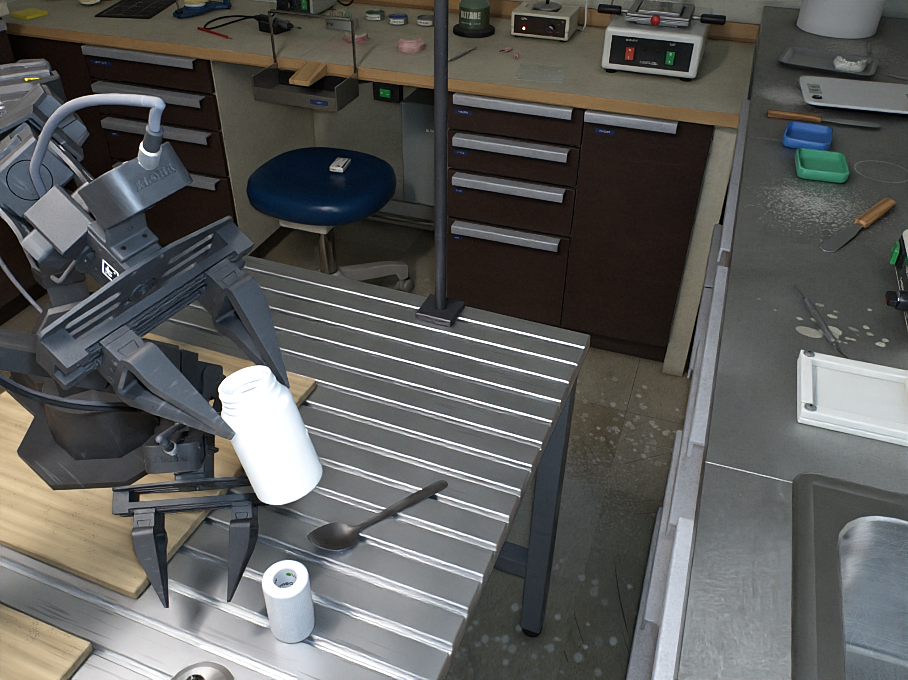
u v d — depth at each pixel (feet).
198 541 2.876
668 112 6.063
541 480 4.425
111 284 1.532
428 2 8.227
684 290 7.033
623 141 6.390
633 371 7.619
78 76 7.882
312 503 3.028
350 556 2.829
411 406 3.490
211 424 1.600
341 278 4.339
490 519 2.973
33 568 2.773
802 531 2.273
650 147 6.343
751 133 4.745
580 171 6.660
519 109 6.416
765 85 5.454
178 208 8.429
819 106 5.066
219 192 8.114
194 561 2.804
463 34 7.470
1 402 3.412
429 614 2.640
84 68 7.801
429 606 2.665
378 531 2.922
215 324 1.796
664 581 3.547
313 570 2.779
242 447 1.642
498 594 5.568
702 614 2.063
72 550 2.781
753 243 3.659
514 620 5.401
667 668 2.067
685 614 2.066
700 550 2.231
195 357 2.537
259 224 8.757
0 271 7.690
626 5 7.006
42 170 1.643
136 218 1.559
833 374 2.838
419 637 2.601
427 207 9.668
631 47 6.451
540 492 4.482
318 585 2.728
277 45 7.207
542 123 6.534
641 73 6.666
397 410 3.465
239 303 1.674
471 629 5.341
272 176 7.284
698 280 6.932
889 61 5.925
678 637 2.140
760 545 2.247
